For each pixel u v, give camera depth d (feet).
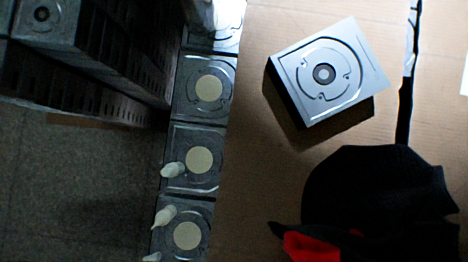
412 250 0.874
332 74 1.019
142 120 3.707
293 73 1.023
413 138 1.141
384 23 1.167
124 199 4.320
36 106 1.946
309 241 0.789
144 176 4.339
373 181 1.024
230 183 1.128
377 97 1.145
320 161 1.130
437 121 1.144
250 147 1.138
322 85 1.023
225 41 1.207
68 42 1.482
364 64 1.017
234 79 1.161
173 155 1.180
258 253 1.115
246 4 1.176
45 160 4.355
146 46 2.521
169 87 3.448
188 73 1.200
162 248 1.164
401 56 1.153
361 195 1.031
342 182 1.087
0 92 1.495
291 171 1.128
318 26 1.165
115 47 1.956
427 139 1.140
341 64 1.016
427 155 1.135
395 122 1.139
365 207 0.991
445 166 1.131
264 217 1.119
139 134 4.376
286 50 1.020
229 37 1.205
